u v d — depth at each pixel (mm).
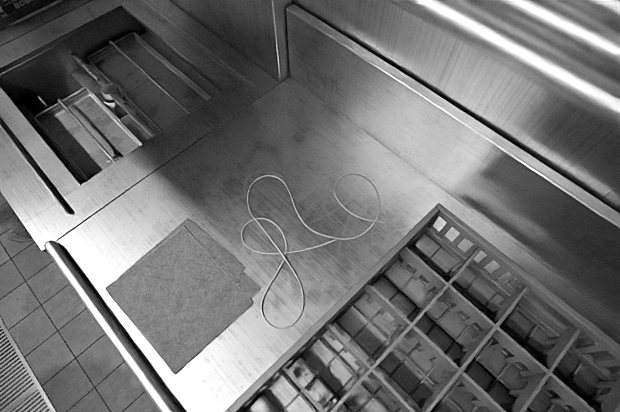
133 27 1150
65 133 995
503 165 619
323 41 749
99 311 653
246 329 658
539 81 196
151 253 714
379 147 835
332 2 699
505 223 708
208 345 646
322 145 838
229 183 795
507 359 612
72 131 998
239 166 815
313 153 829
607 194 545
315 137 849
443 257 716
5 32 1030
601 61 202
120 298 677
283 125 866
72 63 1090
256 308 675
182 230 736
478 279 695
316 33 748
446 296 631
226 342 648
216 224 752
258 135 853
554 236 638
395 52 668
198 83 1078
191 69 1105
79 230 749
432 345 562
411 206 766
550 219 620
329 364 621
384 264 606
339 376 622
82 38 1064
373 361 628
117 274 706
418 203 769
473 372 622
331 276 701
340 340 577
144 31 1182
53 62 1050
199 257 711
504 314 581
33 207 774
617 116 179
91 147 972
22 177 808
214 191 787
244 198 778
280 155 827
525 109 554
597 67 448
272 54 869
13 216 1724
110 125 1006
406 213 759
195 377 623
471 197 732
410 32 615
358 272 704
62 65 1073
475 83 588
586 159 535
